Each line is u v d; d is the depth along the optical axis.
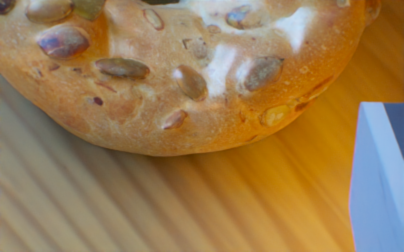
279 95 0.237
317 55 0.237
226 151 0.261
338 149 0.264
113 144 0.240
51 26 0.228
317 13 0.238
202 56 0.237
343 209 0.264
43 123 0.255
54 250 0.254
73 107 0.233
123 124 0.235
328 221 0.263
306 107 0.247
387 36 0.268
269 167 0.262
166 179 0.258
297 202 0.262
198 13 0.245
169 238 0.257
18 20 0.229
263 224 0.261
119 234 0.256
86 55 0.231
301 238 0.262
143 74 0.232
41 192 0.254
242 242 0.260
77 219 0.255
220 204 0.260
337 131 0.265
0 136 0.253
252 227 0.260
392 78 0.267
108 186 0.256
